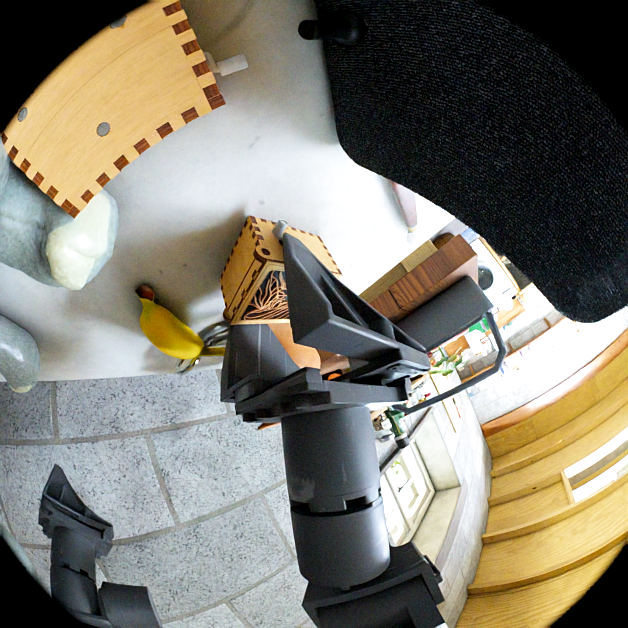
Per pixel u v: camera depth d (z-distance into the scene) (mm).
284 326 265
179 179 81
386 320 126
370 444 108
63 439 203
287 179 110
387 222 179
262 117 69
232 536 338
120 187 64
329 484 90
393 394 128
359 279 261
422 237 222
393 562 81
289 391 92
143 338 180
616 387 934
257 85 52
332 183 123
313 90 62
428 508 1156
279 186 113
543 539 522
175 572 202
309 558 75
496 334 347
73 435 226
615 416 704
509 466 1752
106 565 111
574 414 1469
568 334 1645
